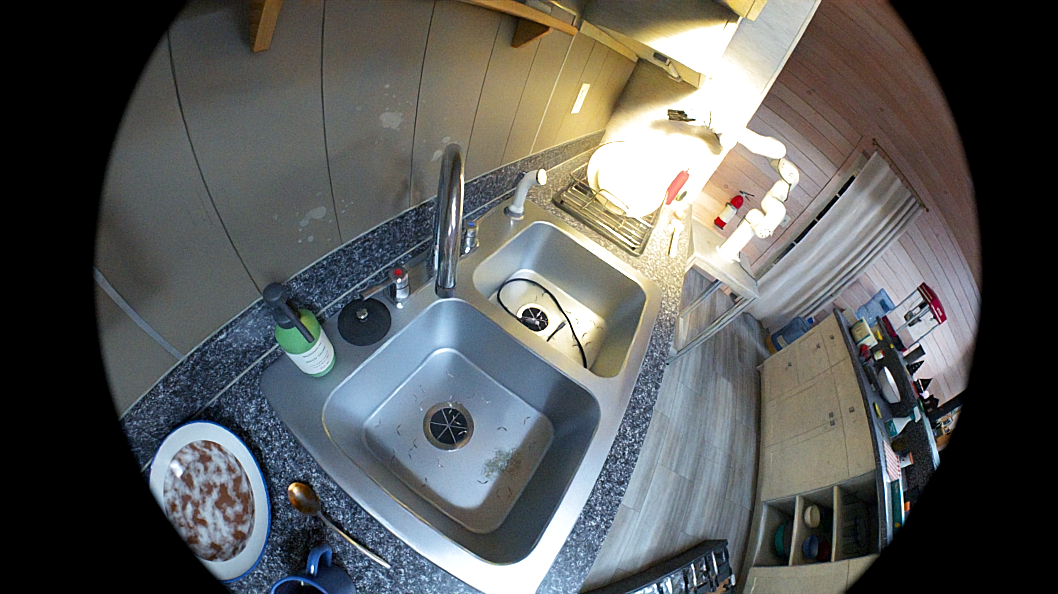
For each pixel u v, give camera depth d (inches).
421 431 20.08
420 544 9.98
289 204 10.97
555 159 40.41
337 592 5.54
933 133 26.19
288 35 6.11
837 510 25.53
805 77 52.12
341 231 15.37
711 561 32.35
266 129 7.82
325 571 6.39
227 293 9.47
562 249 32.60
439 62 13.62
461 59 14.79
